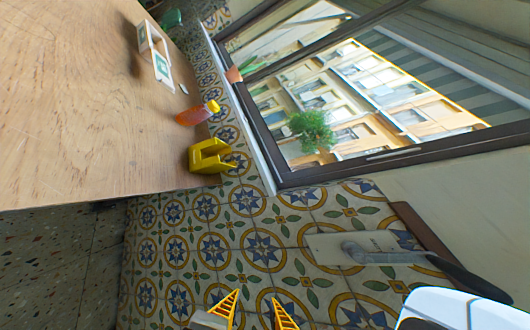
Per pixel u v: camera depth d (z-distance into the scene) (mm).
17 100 123
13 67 130
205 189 483
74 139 146
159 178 219
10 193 99
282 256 323
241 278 345
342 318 252
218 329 72
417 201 258
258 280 328
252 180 417
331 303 264
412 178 271
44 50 158
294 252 315
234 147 487
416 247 242
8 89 121
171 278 430
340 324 251
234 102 514
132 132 213
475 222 224
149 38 331
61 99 152
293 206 346
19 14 153
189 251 433
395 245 245
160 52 404
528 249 197
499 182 226
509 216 212
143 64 325
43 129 129
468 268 213
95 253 496
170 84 306
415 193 263
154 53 325
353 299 254
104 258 510
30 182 109
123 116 212
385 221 268
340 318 253
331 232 295
